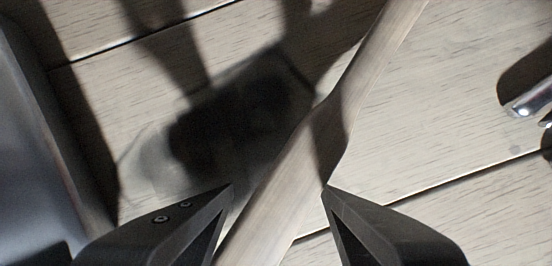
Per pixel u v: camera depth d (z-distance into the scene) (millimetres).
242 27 167
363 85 134
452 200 161
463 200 161
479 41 165
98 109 167
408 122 164
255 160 164
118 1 169
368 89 135
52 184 126
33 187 165
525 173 161
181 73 167
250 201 119
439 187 163
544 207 160
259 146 164
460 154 162
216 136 165
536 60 164
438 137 163
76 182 147
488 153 162
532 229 160
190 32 168
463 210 161
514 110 153
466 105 163
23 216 164
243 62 166
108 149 166
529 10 165
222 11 168
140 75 168
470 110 163
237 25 168
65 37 169
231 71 166
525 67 163
